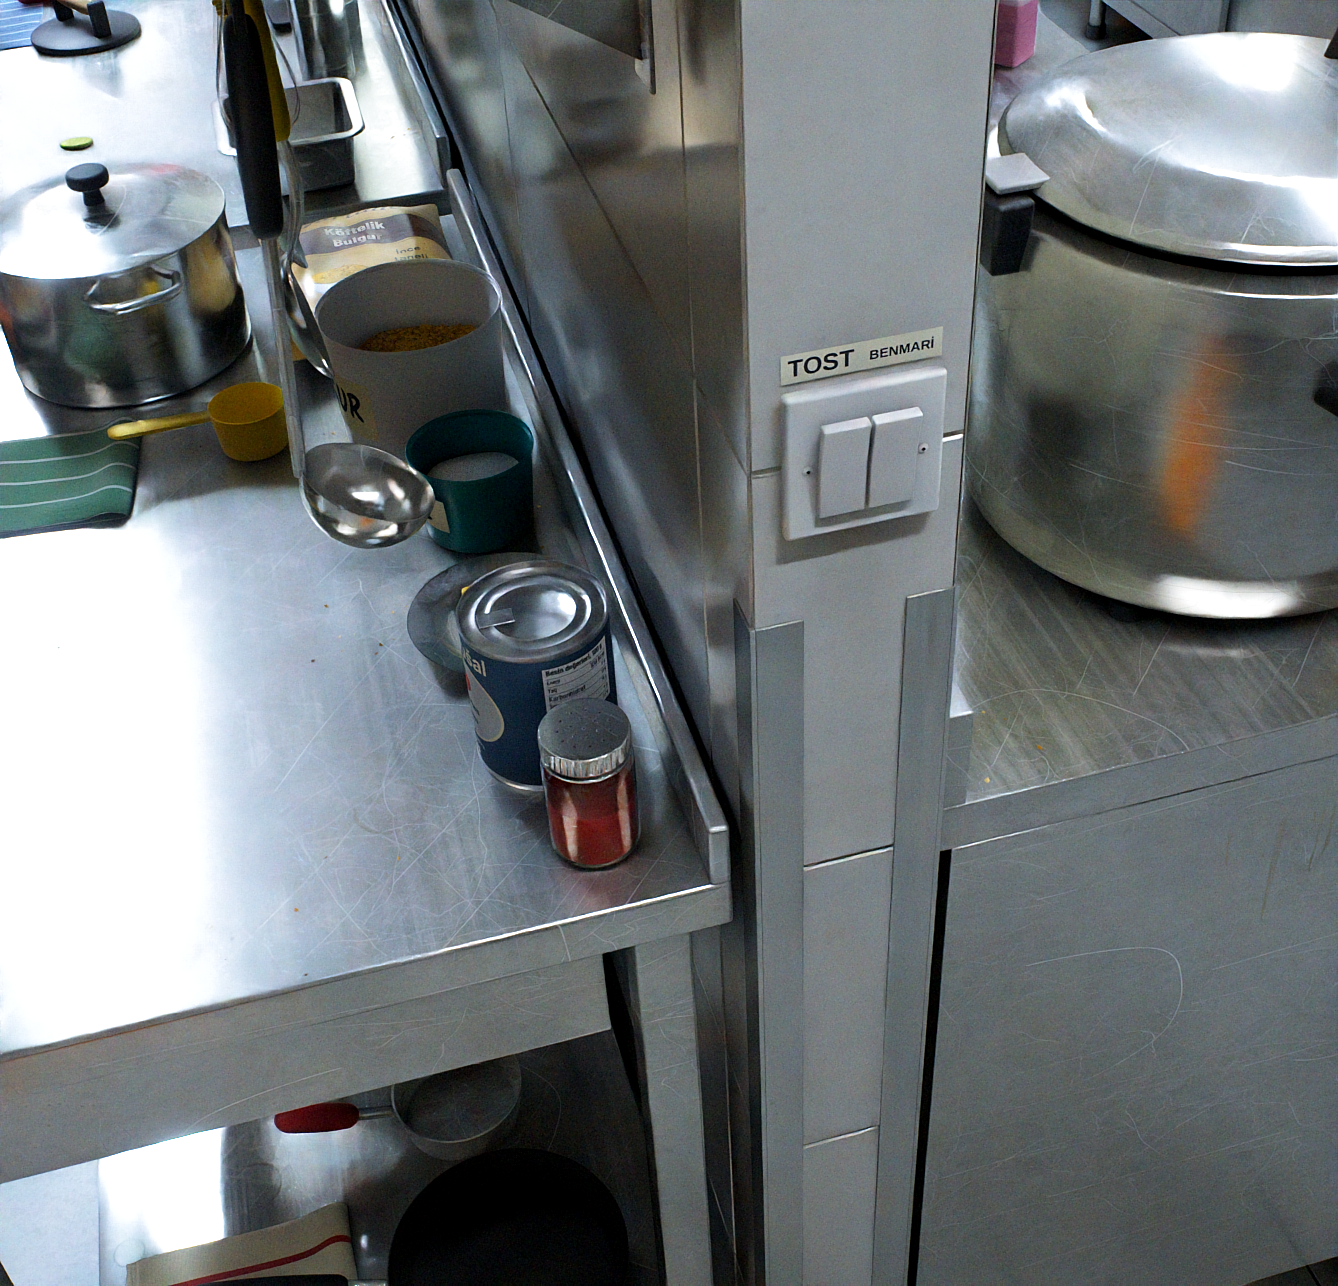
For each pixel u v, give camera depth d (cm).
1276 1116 144.4
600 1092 178.8
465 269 146.6
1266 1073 139.5
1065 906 118.2
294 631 129.1
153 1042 102.5
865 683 96.9
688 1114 124.3
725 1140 141.8
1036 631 121.3
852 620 93.6
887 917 110.5
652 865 108.9
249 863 110.9
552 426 139.8
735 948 117.8
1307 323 102.6
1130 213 105.5
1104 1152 140.5
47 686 125.7
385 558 135.6
